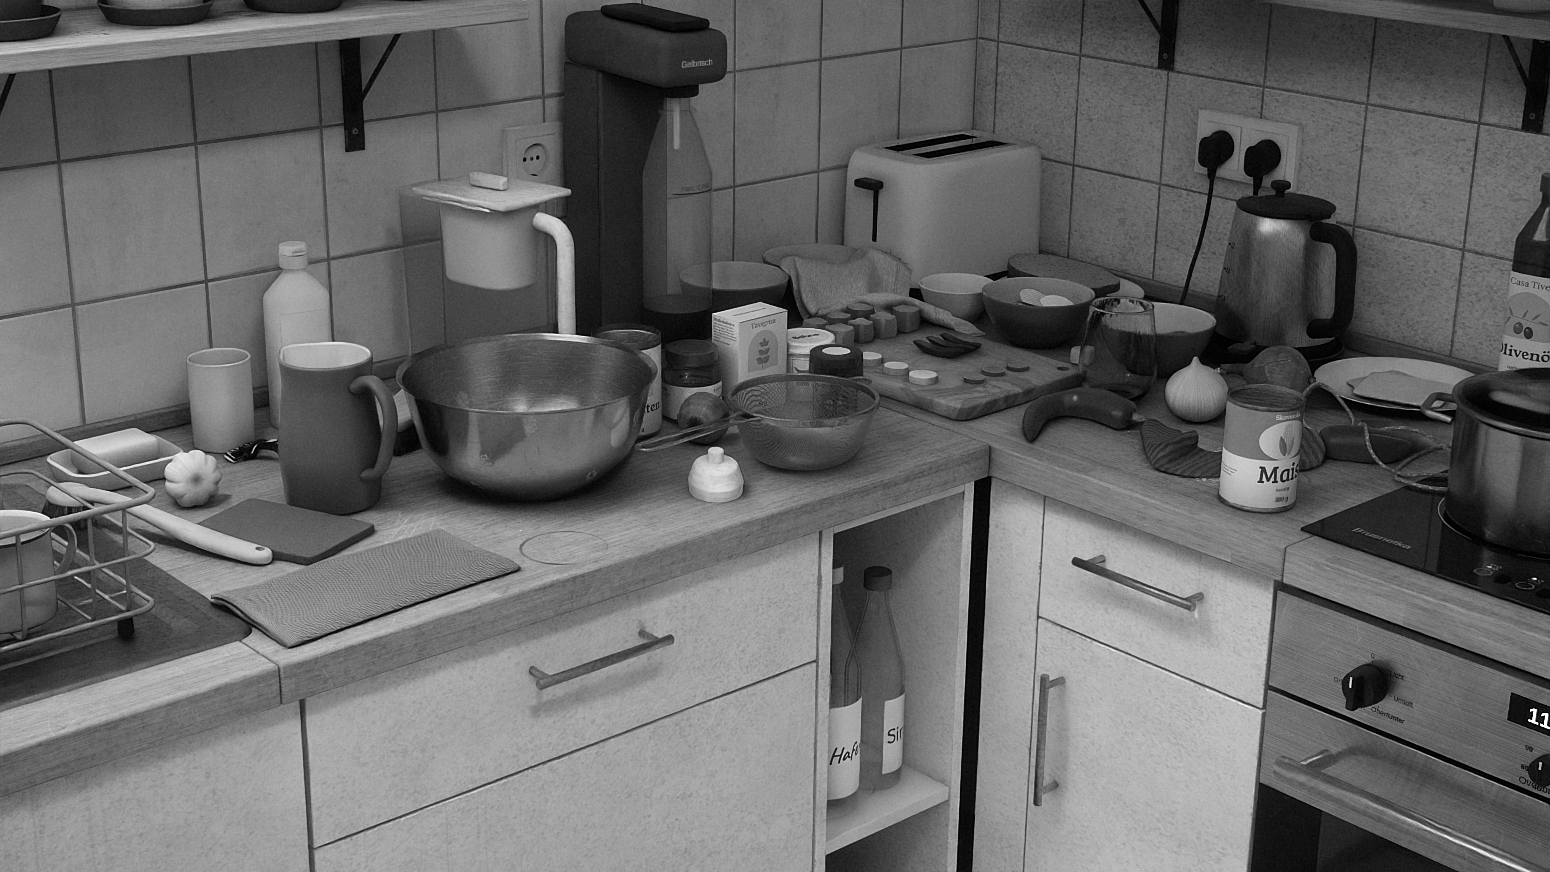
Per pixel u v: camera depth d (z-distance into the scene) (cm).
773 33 280.0
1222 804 222.8
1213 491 221.2
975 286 280.7
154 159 226.9
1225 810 222.7
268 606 188.6
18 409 223.9
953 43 302.9
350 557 199.1
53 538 199.3
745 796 224.9
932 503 240.2
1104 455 231.0
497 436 206.6
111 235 225.9
